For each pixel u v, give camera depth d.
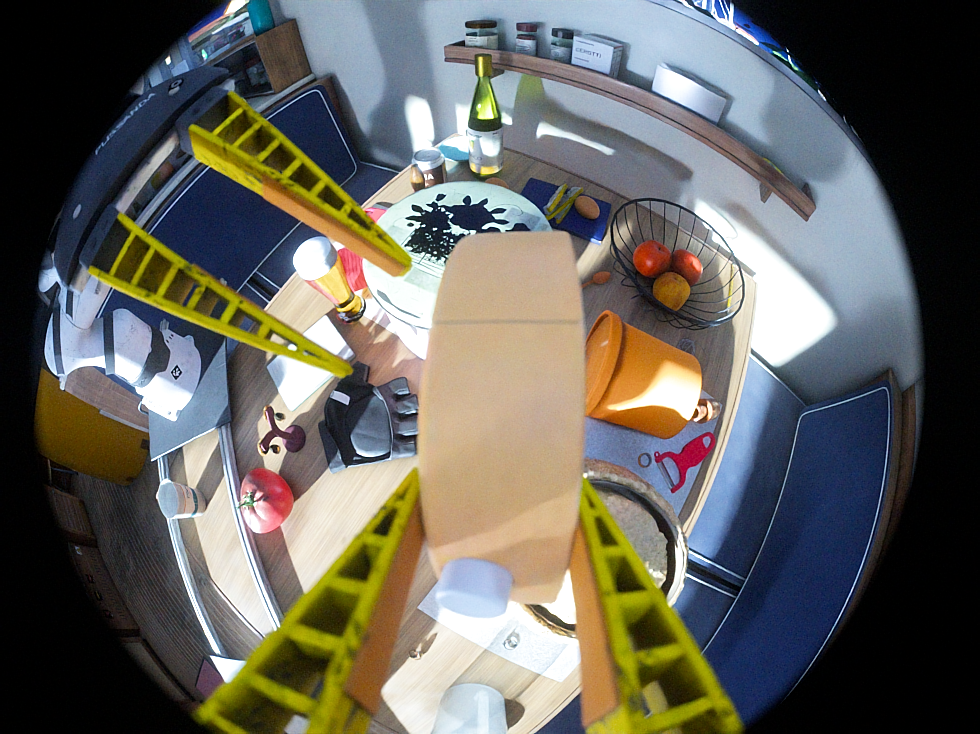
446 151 0.716
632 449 0.466
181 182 0.614
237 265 0.843
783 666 0.198
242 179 0.091
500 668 0.360
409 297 0.392
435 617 0.392
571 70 0.406
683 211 0.627
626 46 0.352
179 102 0.053
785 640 0.263
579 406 0.066
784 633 0.284
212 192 0.640
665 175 0.580
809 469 0.539
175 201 0.545
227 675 0.292
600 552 0.058
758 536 0.589
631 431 0.475
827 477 0.455
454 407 0.071
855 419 0.416
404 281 0.401
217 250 0.753
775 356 0.732
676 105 0.354
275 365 0.526
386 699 0.334
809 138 0.229
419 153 0.561
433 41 0.529
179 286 0.078
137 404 0.802
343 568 0.053
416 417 0.488
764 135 0.321
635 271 0.573
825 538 0.356
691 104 0.345
